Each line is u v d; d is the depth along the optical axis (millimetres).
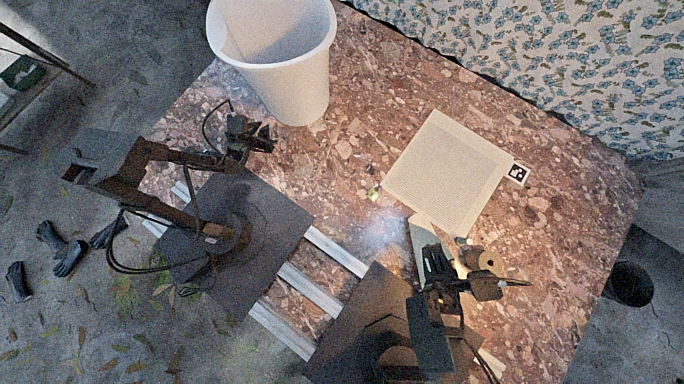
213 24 519
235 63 484
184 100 854
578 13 558
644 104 620
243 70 520
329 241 690
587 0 528
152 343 1443
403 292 648
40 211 1650
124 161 290
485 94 828
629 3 492
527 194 746
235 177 735
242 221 640
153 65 1899
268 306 680
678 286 1432
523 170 763
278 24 673
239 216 646
